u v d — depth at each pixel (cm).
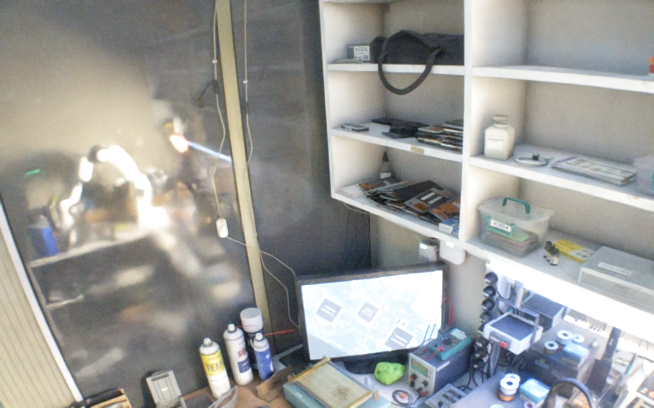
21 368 104.0
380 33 138.6
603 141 93.0
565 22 91.1
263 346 138.4
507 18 93.3
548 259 94.1
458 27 115.6
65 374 111.7
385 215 128.5
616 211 94.9
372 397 127.9
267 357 140.6
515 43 97.6
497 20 91.3
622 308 76.6
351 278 140.7
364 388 131.8
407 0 126.6
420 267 142.7
